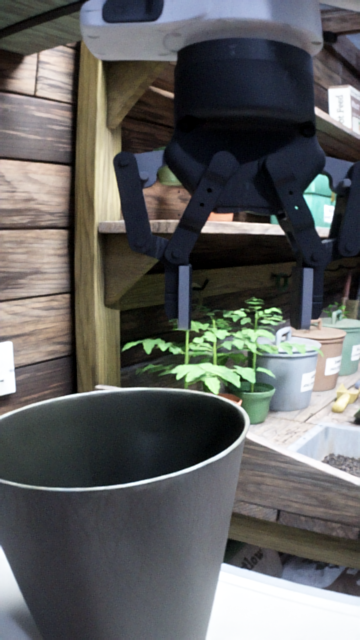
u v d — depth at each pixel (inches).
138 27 9.85
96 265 34.86
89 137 33.57
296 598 23.77
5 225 31.60
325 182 51.19
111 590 15.15
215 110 10.18
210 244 50.20
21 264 33.05
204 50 10.00
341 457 42.05
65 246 35.86
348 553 28.36
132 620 15.82
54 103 33.00
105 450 22.98
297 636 20.64
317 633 20.72
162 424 23.27
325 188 51.29
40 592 15.65
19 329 33.50
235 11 9.33
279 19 9.40
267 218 58.95
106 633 15.88
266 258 59.77
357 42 78.29
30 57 30.63
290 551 30.45
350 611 22.19
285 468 29.16
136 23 9.76
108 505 14.12
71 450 22.14
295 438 41.25
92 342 35.85
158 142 42.21
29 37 26.68
